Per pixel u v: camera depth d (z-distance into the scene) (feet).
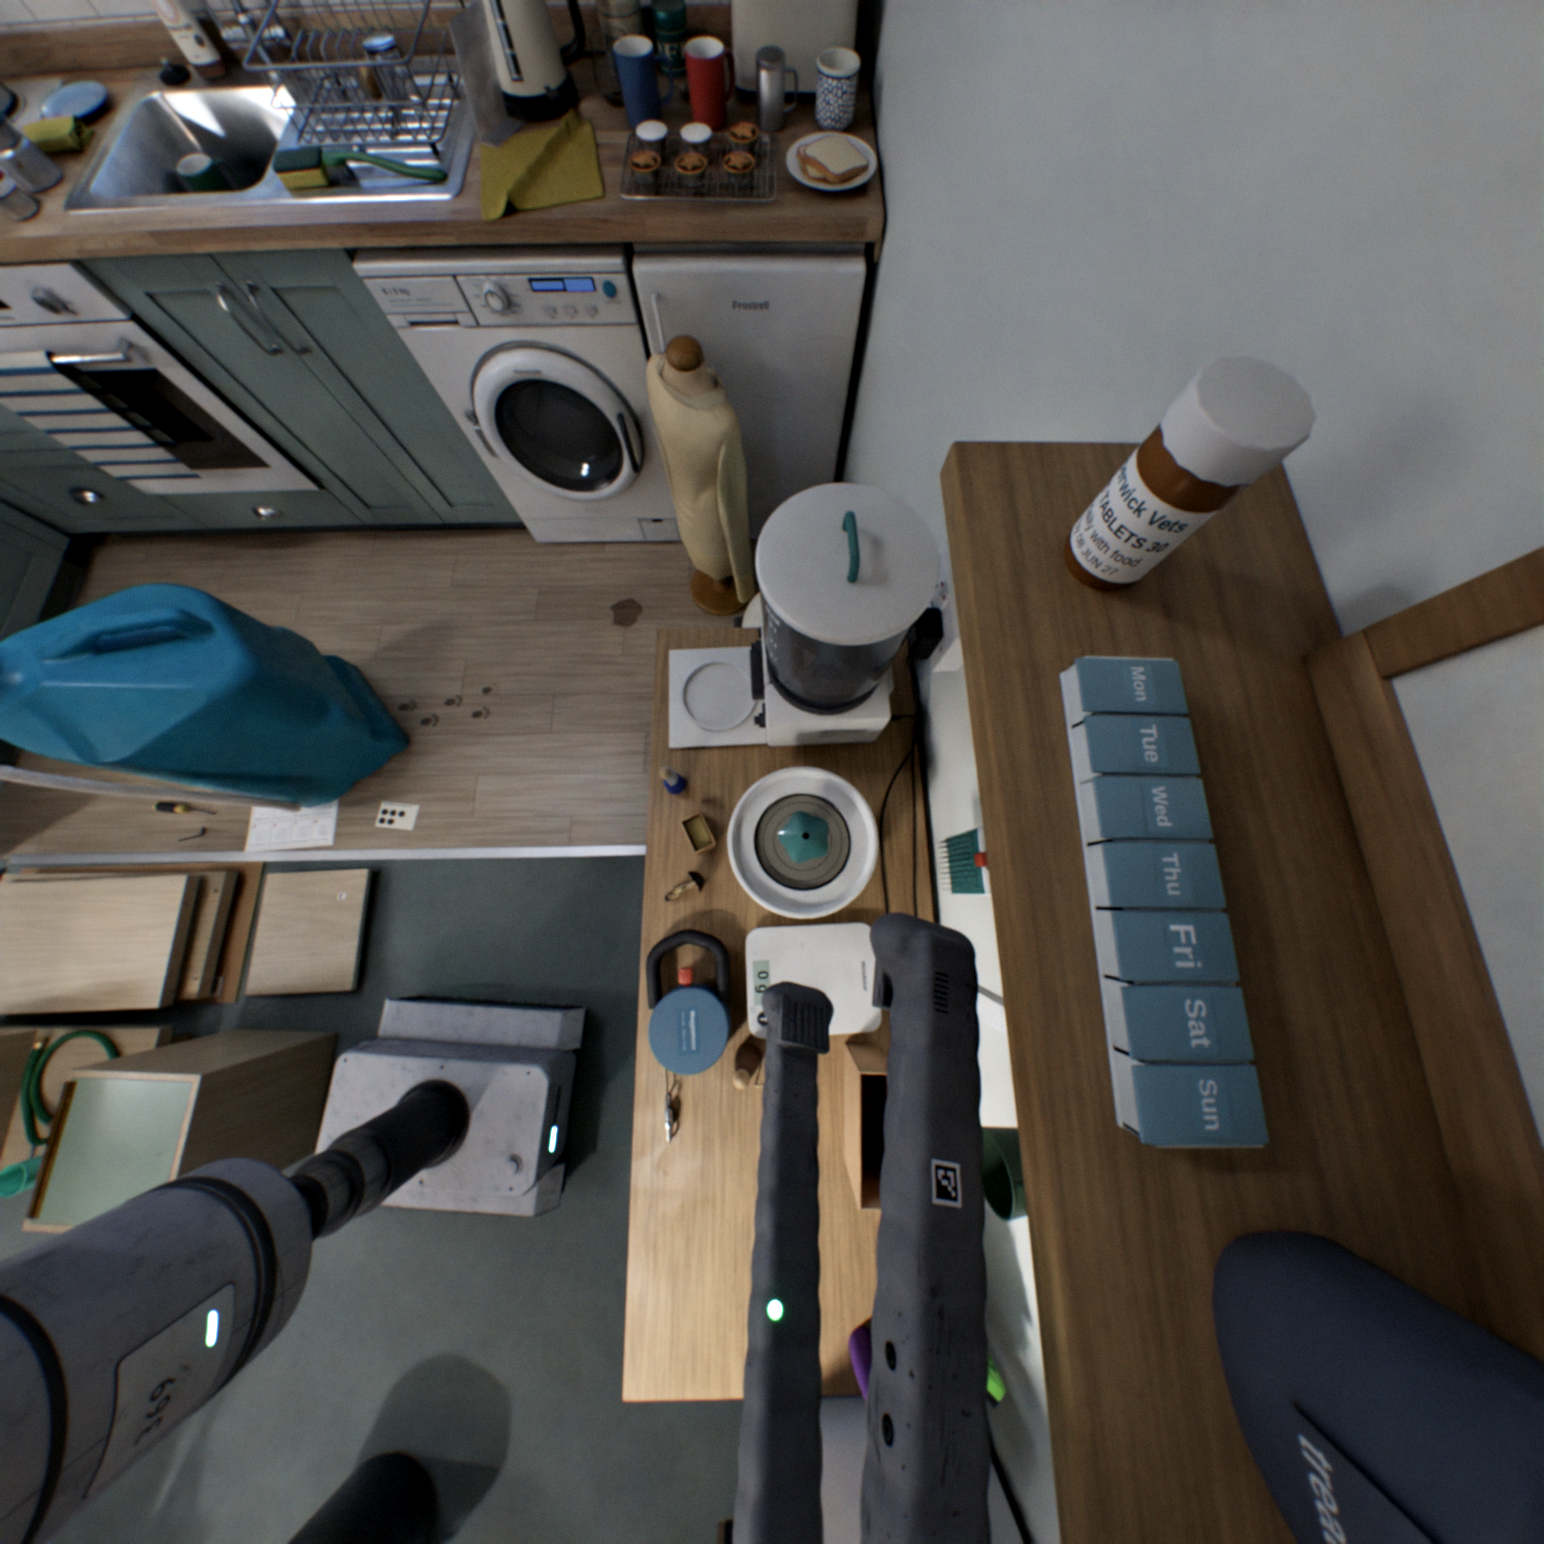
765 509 5.312
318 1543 3.140
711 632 2.624
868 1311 1.912
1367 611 0.637
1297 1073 0.530
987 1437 0.456
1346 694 0.602
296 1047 4.156
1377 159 0.603
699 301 3.406
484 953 4.754
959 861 1.668
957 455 0.730
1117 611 0.667
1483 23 0.499
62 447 4.436
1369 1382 0.344
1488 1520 0.274
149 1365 1.641
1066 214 1.252
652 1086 2.098
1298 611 0.671
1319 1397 0.367
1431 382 0.564
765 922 2.267
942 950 0.685
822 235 3.097
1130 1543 0.433
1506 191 0.494
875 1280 1.937
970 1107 0.599
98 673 3.239
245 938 4.745
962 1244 0.526
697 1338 1.885
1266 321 0.756
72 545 5.834
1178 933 0.504
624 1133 4.397
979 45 1.709
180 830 5.009
